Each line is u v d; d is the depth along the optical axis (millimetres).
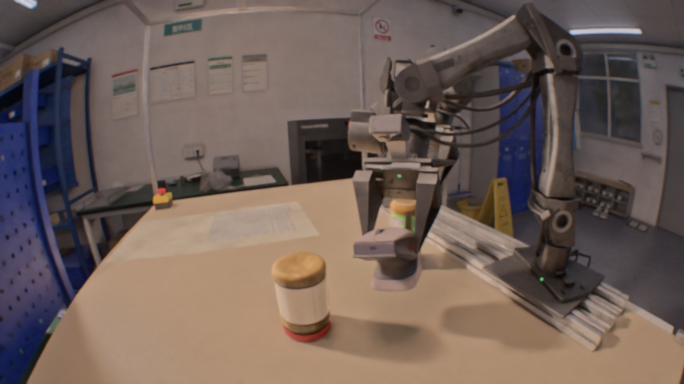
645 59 1889
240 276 536
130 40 1651
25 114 263
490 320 377
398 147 377
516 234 2688
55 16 1025
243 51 2077
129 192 1748
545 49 301
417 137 412
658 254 1627
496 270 453
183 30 1826
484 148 2955
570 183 348
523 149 2898
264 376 297
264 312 427
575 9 1965
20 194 262
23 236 261
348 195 1106
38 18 836
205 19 1873
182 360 301
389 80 835
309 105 2402
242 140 2274
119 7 1481
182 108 2016
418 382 284
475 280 491
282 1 2060
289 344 358
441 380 282
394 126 327
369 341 363
